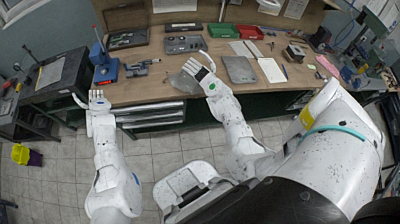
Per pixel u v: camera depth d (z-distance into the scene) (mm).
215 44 953
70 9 746
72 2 699
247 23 1066
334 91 128
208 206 119
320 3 711
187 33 999
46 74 881
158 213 1319
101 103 536
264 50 950
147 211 1325
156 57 901
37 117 1527
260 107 1568
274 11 916
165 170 1495
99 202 291
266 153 381
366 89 949
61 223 1184
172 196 1059
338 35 1042
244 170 344
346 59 1057
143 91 804
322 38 892
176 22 1015
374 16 393
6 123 835
